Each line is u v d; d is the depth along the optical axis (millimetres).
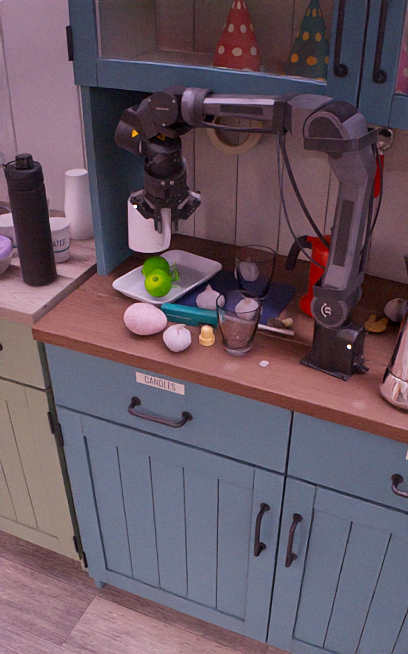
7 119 1587
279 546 1449
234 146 1336
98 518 1663
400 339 1075
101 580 1839
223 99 988
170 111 1024
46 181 1668
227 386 1194
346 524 1336
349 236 1034
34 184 1250
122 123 1085
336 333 1155
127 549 1701
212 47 1272
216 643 1803
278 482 1325
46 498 1766
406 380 1097
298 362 1225
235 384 1184
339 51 917
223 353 1238
